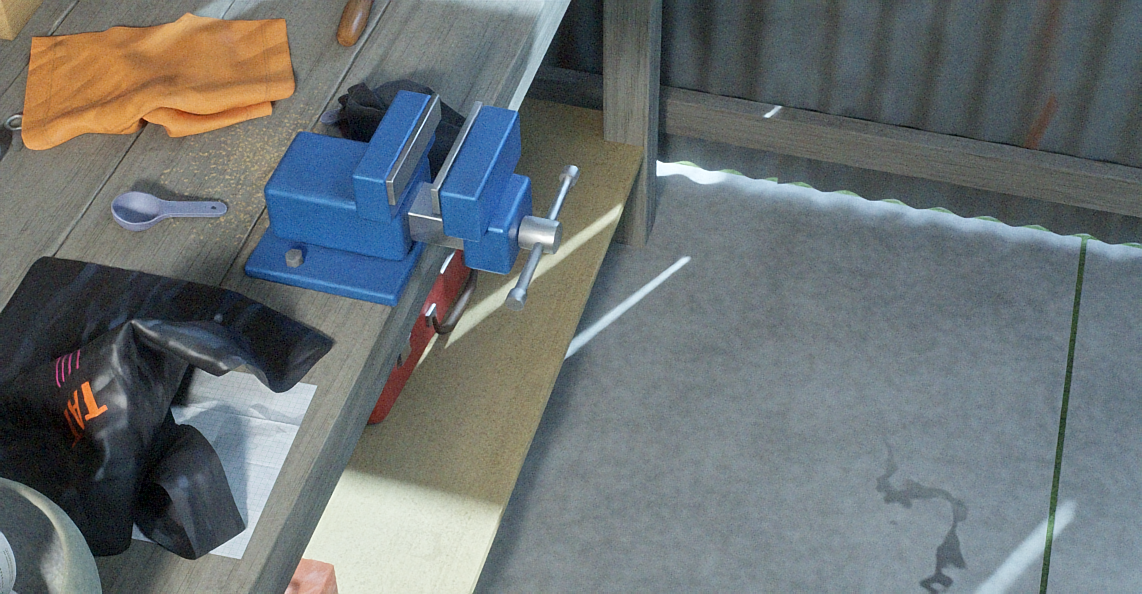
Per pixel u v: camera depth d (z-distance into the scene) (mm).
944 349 2526
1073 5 2361
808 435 2417
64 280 1394
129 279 1395
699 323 2570
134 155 1511
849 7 2469
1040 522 2306
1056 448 2395
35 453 1225
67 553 1052
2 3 1597
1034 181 2555
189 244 1432
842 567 2260
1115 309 2578
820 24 2524
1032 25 2419
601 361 2520
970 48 2476
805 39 2542
